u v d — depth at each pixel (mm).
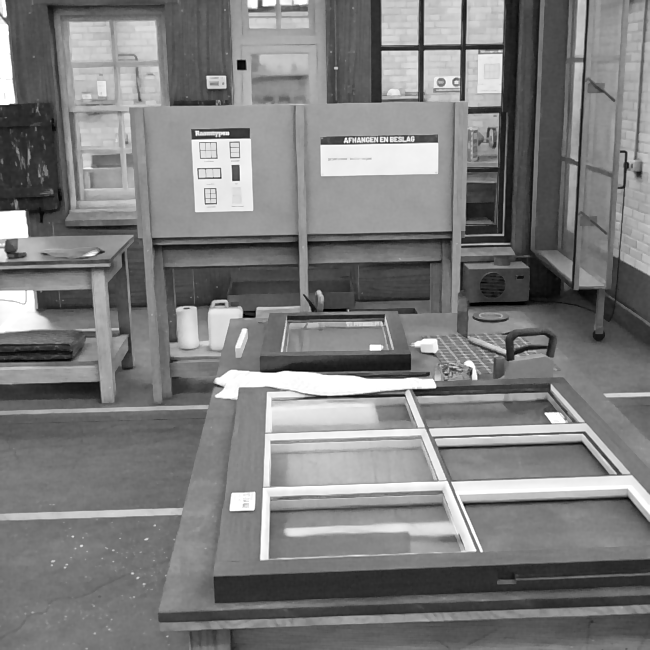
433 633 1612
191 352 5199
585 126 5657
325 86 6998
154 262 4884
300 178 4744
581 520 1794
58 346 5048
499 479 1862
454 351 2888
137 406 5005
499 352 2841
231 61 6881
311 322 3130
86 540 3556
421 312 6888
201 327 6574
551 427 2153
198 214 4802
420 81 7037
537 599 1533
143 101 9038
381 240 4954
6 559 3424
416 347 2891
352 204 4821
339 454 2029
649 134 5873
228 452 2148
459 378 2474
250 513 1735
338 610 1523
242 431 2138
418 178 4800
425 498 1850
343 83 6839
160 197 4773
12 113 6714
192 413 4887
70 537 3581
